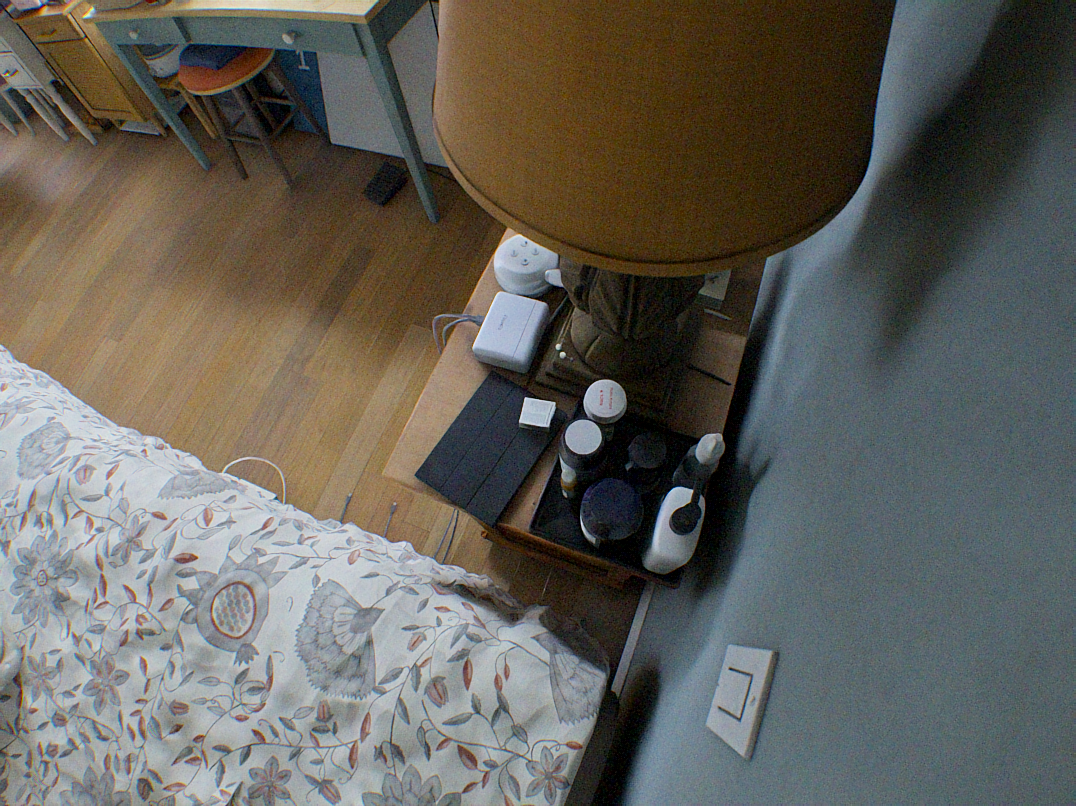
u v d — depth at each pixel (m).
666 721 0.587
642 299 0.538
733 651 0.415
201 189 1.875
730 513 0.650
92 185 1.940
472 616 0.699
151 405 1.527
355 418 1.493
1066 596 0.124
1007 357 0.189
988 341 0.206
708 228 0.307
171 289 1.695
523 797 0.559
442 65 0.332
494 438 0.724
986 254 0.224
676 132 0.258
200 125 2.031
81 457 0.735
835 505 0.327
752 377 0.819
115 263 1.757
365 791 0.558
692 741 0.453
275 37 1.182
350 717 0.590
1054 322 0.163
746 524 0.549
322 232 1.759
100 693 0.597
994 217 0.222
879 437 0.293
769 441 0.569
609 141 0.269
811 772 0.231
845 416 0.360
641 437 0.587
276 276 1.694
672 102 0.245
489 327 0.758
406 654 0.630
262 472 1.438
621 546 0.652
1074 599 0.121
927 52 0.366
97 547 0.664
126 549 0.664
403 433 0.743
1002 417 0.182
